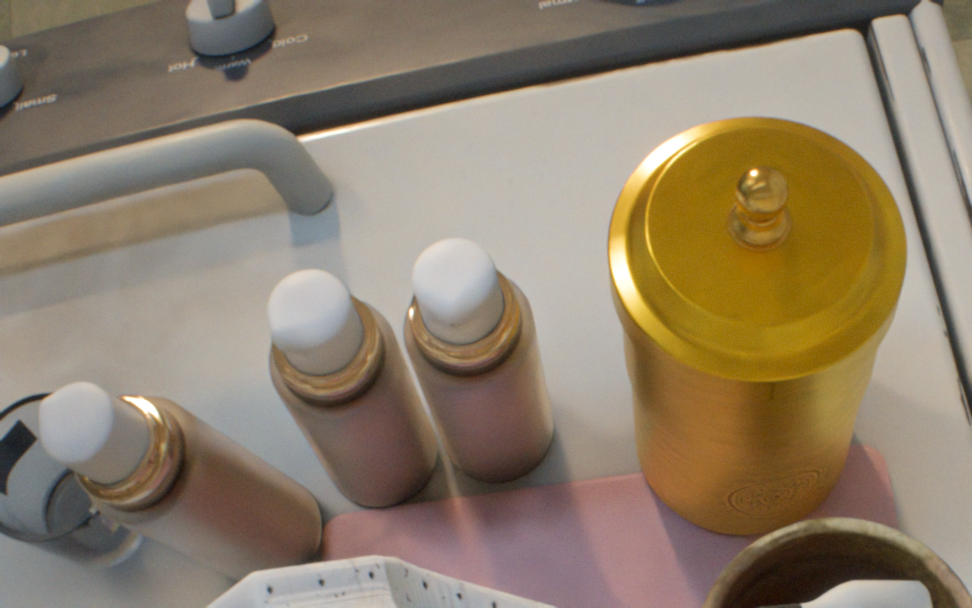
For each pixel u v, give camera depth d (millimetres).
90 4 1662
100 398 433
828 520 462
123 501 455
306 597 358
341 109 600
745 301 432
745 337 433
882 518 570
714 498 534
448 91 604
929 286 593
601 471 572
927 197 603
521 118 600
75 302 577
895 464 577
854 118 606
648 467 552
